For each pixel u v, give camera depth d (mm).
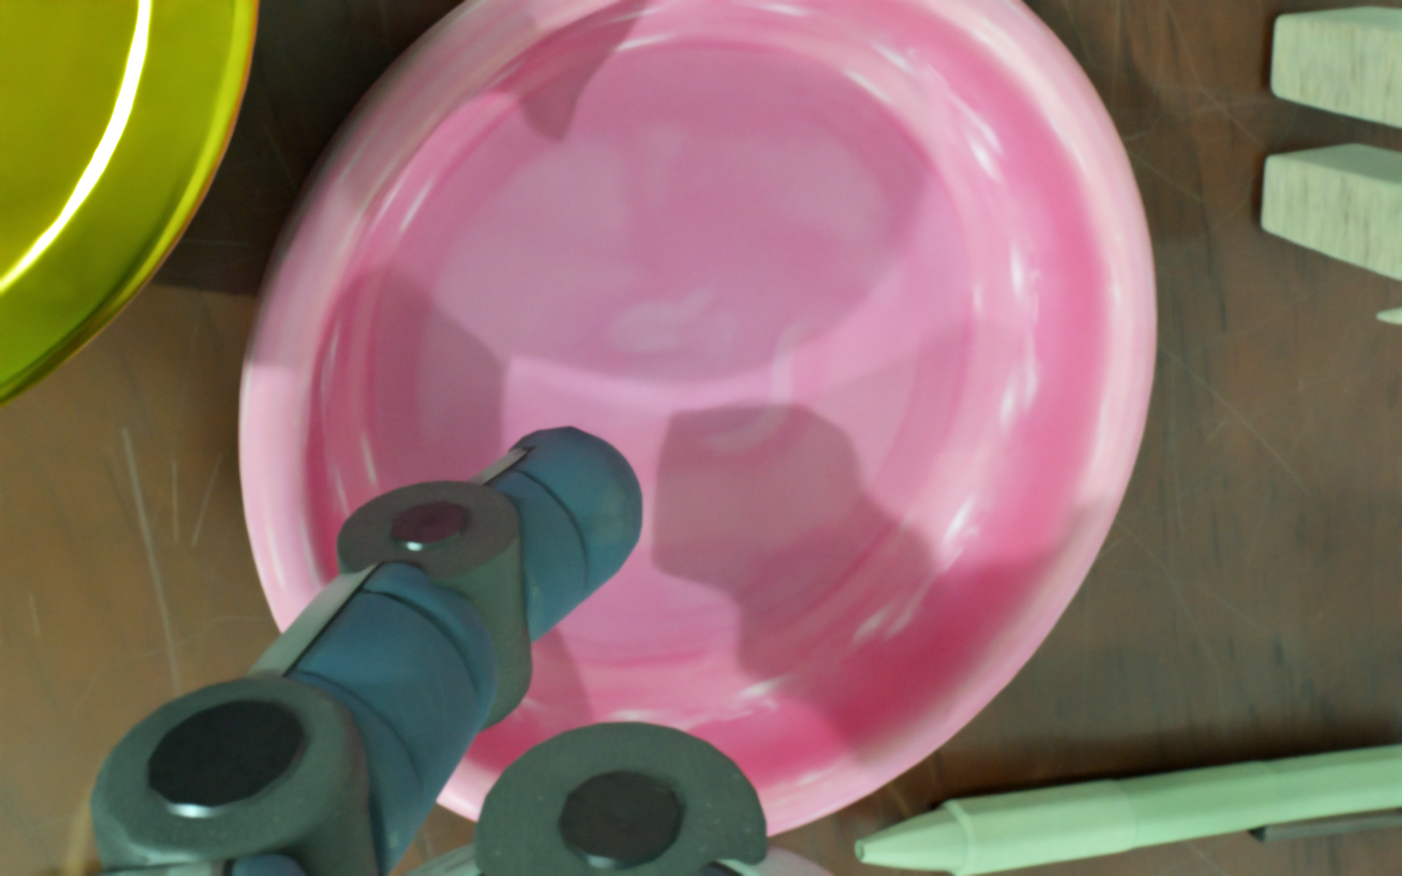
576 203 171
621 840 76
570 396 177
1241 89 212
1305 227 209
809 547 194
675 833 76
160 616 175
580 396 177
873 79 178
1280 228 214
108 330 165
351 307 160
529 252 170
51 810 176
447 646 116
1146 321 177
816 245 183
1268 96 214
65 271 83
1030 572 184
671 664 189
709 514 188
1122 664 232
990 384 194
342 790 96
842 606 195
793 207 181
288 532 145
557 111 167
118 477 169
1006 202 184
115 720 176
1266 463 232
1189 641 236
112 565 172
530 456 142
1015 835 217
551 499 136
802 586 195
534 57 159
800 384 188
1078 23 200
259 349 141
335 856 95
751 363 184
